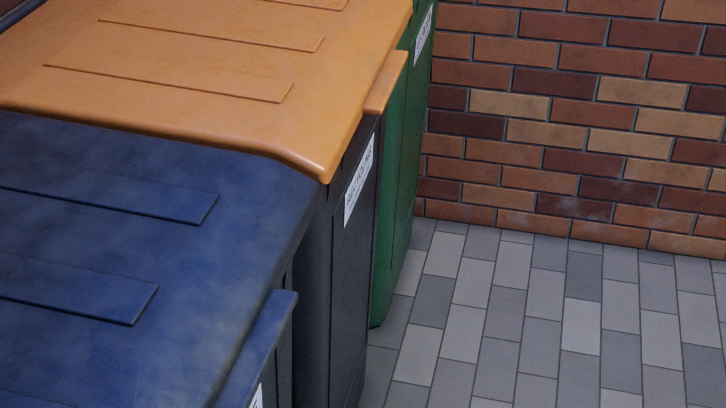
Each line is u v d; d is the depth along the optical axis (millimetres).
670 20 2014
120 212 911
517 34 2136
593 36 2082
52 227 887
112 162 988
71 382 719
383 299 2129
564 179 2367
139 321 780
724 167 2222
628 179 2321
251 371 784
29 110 1096
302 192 988
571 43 2114
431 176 2488
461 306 2266
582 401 1996
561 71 2169
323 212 1170
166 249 864
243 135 1045
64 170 964
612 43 2080
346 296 1505
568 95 2200
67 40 1245
